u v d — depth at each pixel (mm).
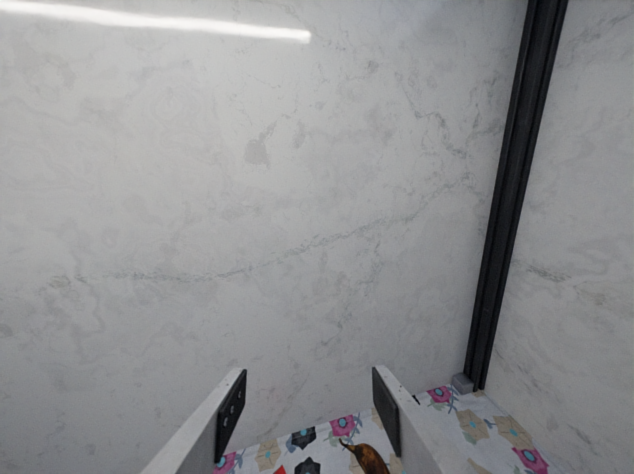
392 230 333
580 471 314
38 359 261
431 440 68
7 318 243
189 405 327
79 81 207
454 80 295
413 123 296
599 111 257
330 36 246
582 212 280
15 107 202
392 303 371
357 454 347
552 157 303
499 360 412
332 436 384
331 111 267
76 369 274
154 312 279
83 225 237
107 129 221
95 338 270
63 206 228
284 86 248
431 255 364
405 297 374
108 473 323
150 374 299
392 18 257
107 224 242
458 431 383
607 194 258
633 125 236
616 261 257
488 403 425
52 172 219
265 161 264
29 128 207
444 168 326
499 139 336
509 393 400
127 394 299
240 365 330
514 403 393
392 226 331
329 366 373
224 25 222
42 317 250
